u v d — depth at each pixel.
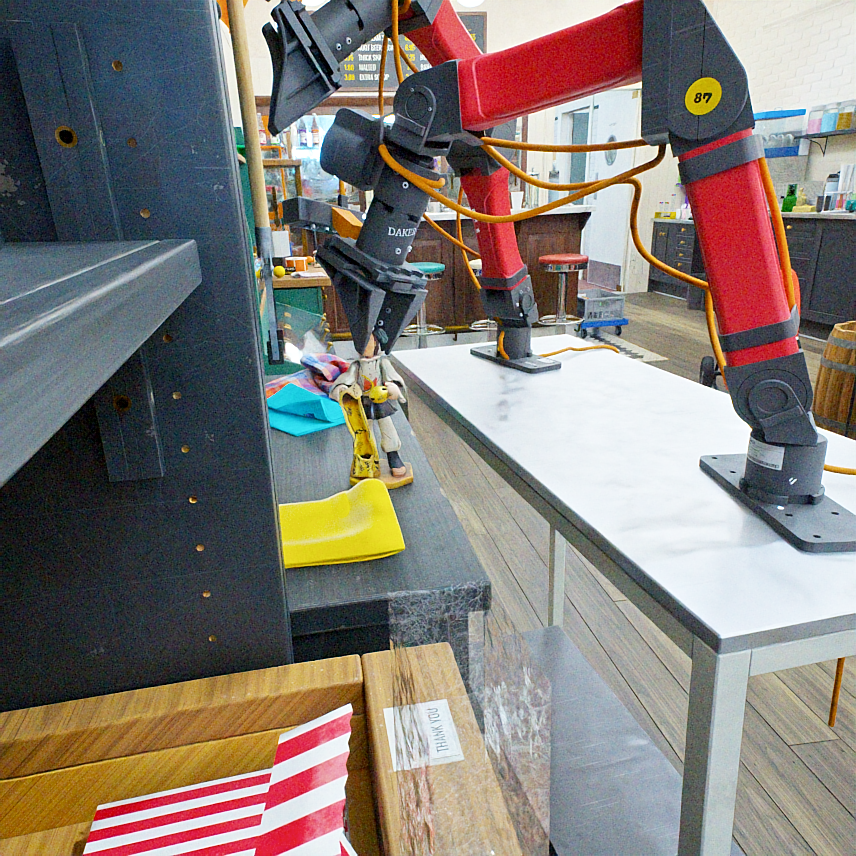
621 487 0.734
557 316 5.175
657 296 7.654
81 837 0.474
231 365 0.435
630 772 1.170
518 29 6.928
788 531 0.620
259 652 0.504
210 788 0.467
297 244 5.078
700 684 0.526
